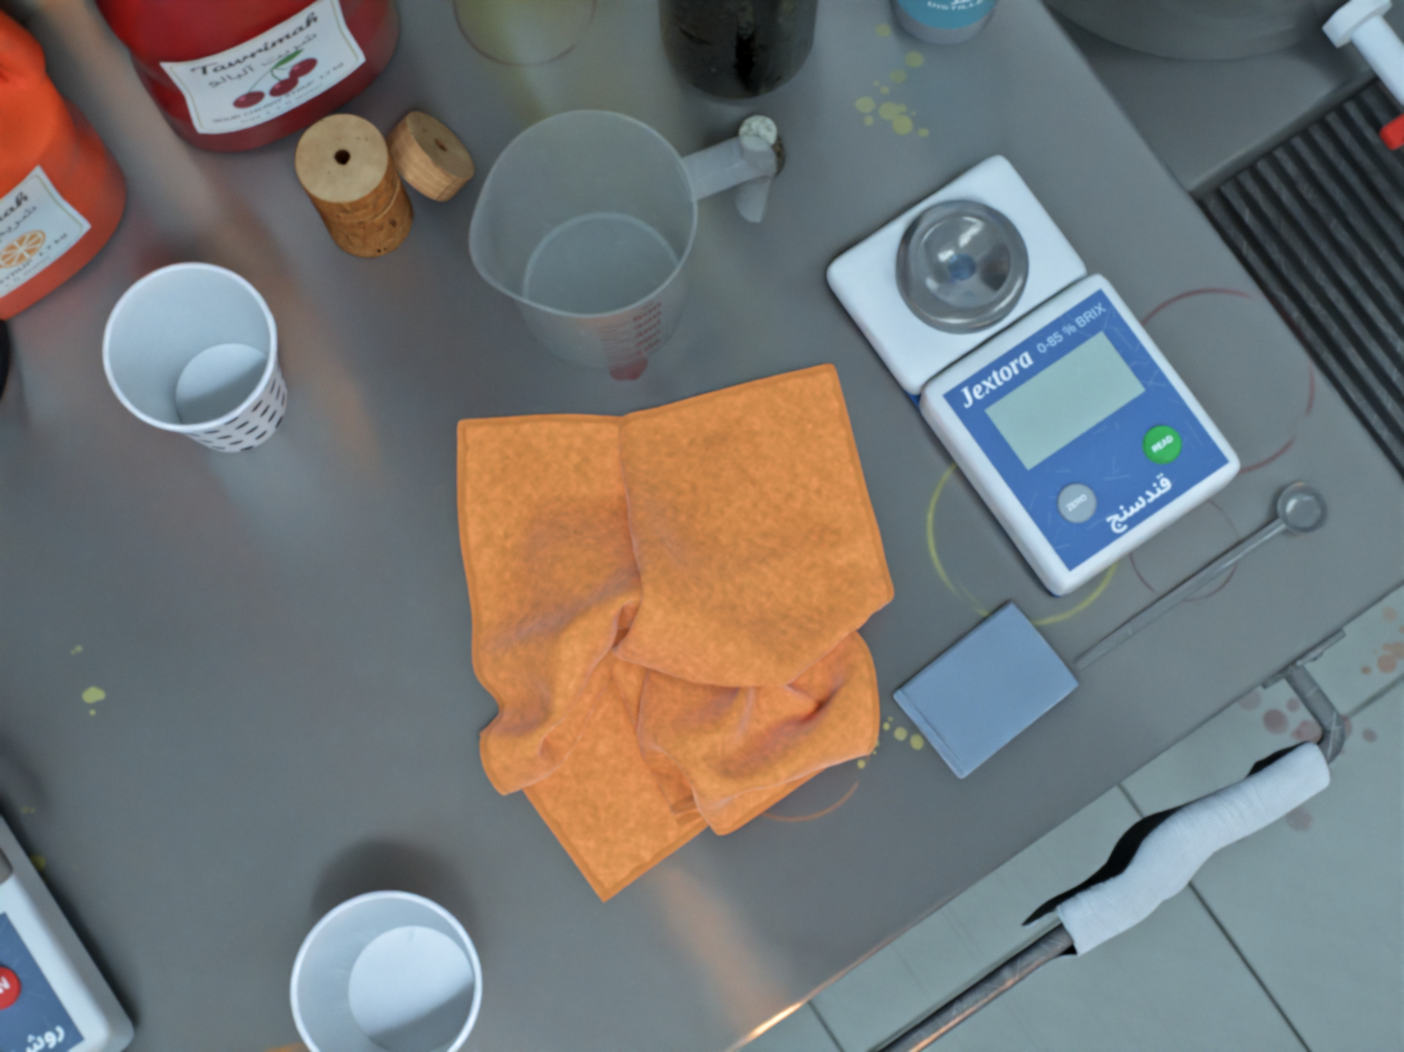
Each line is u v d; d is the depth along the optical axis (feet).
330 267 3.963
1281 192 6.028
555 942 3.768
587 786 3.806
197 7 3.495
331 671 3.846
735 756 3.748
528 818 3.802
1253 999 6.519
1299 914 6.558
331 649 3.852
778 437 3.900
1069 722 3.823
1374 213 6.016
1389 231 6.008
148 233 3.976
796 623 3.800
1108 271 3.952
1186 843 3.983
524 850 3.793
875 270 3.867
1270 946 6.543
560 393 3.923
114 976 3.764
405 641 3.853
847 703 3.751
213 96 3.768
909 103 4.006
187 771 3.819
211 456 3.909
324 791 3.812
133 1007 3.755
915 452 3.901
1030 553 3.778
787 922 3.771
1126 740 3.817
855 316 3.879
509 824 3.801
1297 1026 6.505
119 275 3.963
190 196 3.986
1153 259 3.955
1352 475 3.889
